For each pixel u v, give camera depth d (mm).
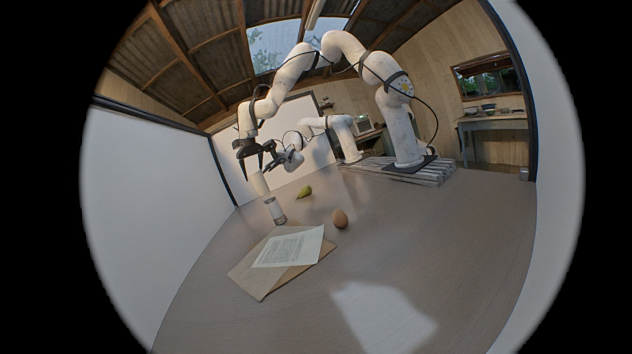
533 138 101
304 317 165
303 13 820
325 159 1484
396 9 911
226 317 160
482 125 1015
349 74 2634
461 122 1278
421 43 1486
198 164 785
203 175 821
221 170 1134
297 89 2300
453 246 182
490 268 99
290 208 697
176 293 201
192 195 614
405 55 1921
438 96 1849
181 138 607
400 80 358
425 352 58
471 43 774
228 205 1082
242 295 228
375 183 604
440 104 1895
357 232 352
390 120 480
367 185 617
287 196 933
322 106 2325
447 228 226
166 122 425
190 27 336
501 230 131
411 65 1958
